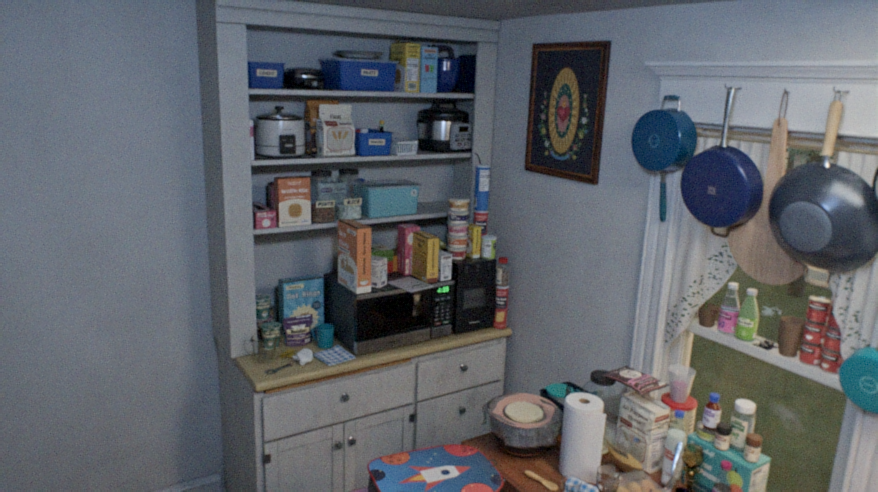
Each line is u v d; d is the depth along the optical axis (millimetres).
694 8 2352
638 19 2564
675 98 2379
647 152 2435
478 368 3350
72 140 2686
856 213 1866
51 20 2557
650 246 2603
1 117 2540
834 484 2145
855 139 1958
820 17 1992
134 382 3036
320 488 2996
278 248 3270
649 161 2432
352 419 3018
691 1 2297
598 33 2745
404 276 3183
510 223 3375
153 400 3102
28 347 2768
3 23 2479
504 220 3415
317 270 3413
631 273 2724
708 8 2305
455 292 3214
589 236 2907
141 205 2883
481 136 3381
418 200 3652
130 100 2768
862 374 1908
